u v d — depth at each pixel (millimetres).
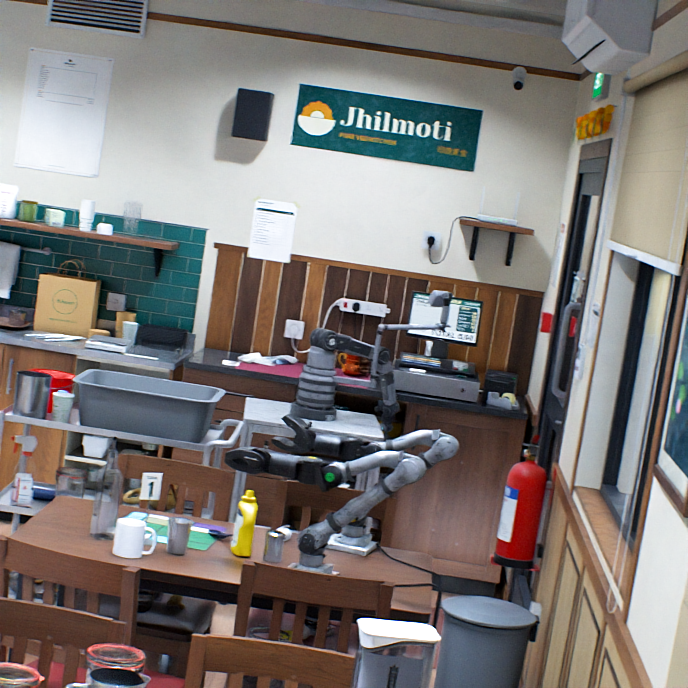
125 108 7847
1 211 7812
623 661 3623
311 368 6849
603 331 5290
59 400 5661
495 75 7723
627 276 5265
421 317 7602
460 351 7881
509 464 7327
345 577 4075
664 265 3935
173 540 4521
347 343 6946
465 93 7741
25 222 7742
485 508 7365
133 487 7943
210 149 7845
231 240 7889
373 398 7350
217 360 7525
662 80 4602
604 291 5306
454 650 5384
